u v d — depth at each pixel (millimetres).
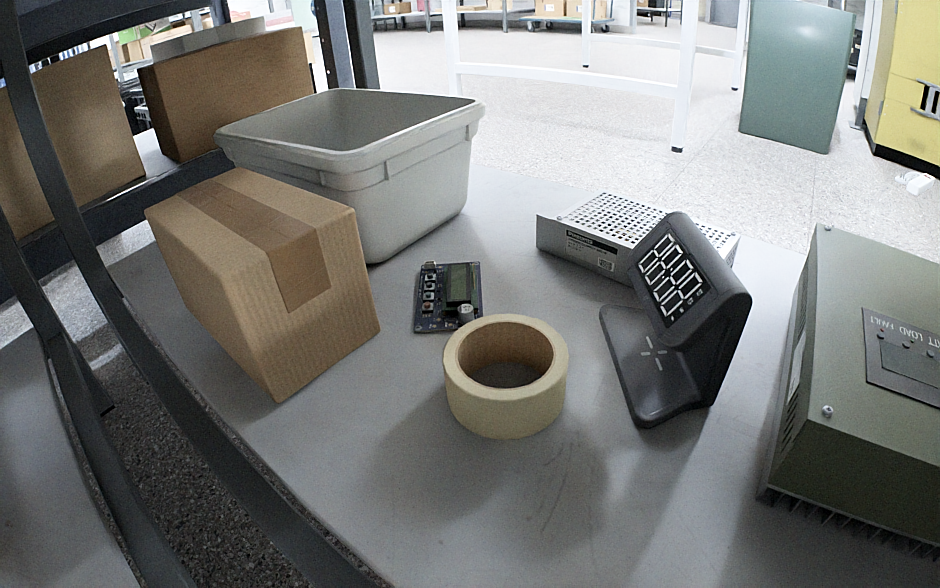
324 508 313
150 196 749
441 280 532
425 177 562
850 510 234
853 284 325
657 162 1372
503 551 281
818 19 1192
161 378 455
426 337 461
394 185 522
